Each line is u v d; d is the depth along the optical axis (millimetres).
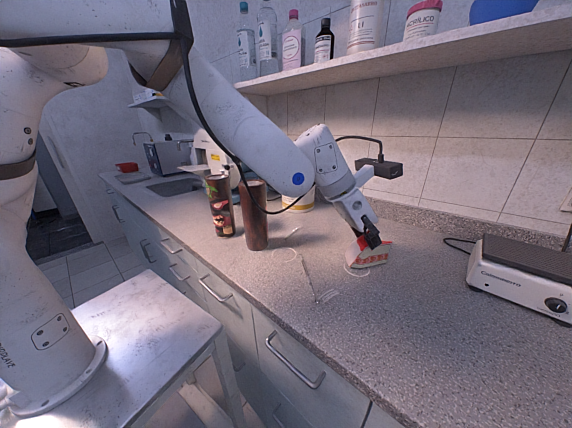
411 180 664
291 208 806
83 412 294
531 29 313
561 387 255
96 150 2042
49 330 288
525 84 447
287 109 895
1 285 238
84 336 348
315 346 318
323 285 437
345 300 398
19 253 252
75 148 1921
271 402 635
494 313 362
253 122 275
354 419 353
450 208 618
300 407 495
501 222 550
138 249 1614
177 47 213
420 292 413
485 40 355
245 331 575
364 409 324
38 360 281
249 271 485
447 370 279
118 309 468
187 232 674
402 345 313
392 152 674
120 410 296
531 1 333
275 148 279
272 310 380
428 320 353
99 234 2278
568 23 292
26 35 170
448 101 542
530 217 510
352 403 341
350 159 779
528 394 250
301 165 297
